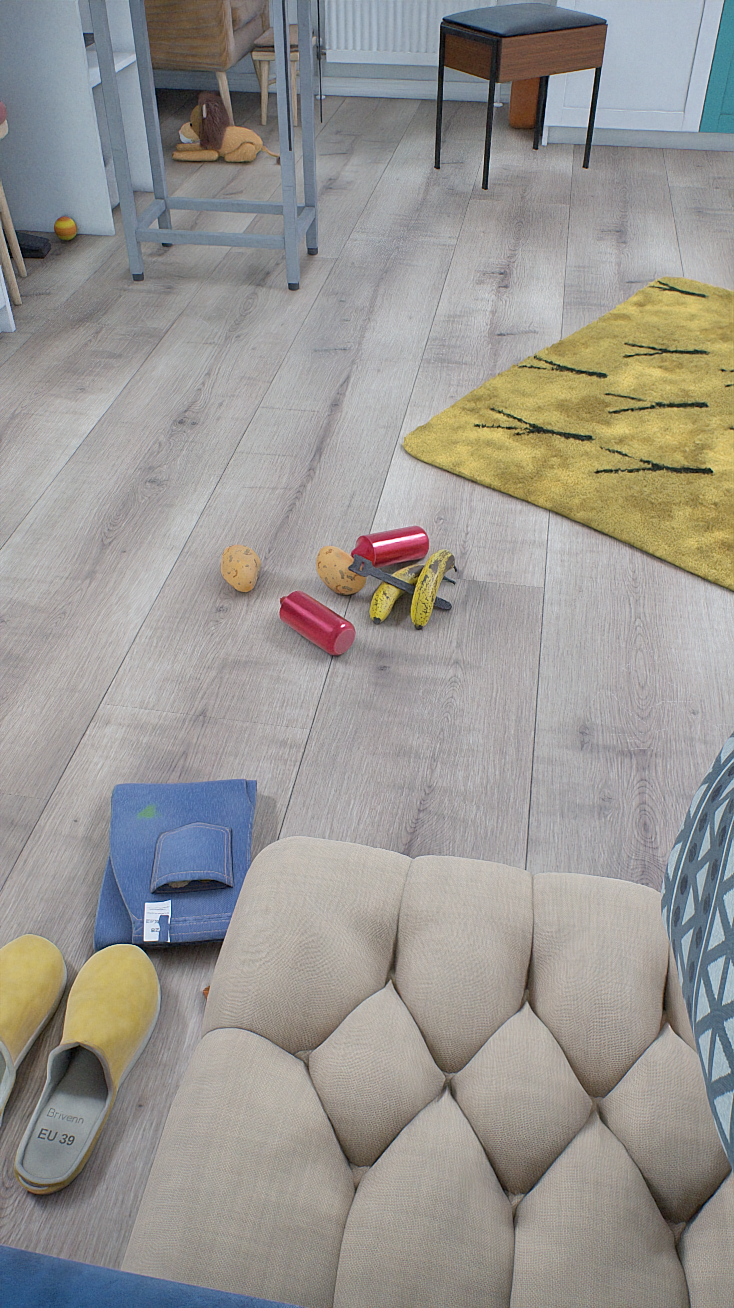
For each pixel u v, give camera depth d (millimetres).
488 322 2554
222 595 1711
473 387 2286
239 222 3116
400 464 2033
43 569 1767
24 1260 422
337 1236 608
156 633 1636
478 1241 602
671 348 2413
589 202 3260
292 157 2488
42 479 1990
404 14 4014
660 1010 738
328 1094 672
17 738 1459
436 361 2386
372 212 3186
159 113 4100
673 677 1557
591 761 1425
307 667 1574
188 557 1793
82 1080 1064
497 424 2137
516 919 770
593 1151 645
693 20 3414
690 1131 649
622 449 2058
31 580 1743
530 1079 673
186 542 1830
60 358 2398
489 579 1745
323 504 1923
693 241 2992
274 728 1474
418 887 793
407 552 1735
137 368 2358
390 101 4248
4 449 2078
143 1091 1070
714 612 1677
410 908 780
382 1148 661
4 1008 1072
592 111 3418
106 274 2796
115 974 1111
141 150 3259
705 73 3500
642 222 3117
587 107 3636
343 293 2695
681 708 1506
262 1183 624
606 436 2094
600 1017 712
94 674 1562
